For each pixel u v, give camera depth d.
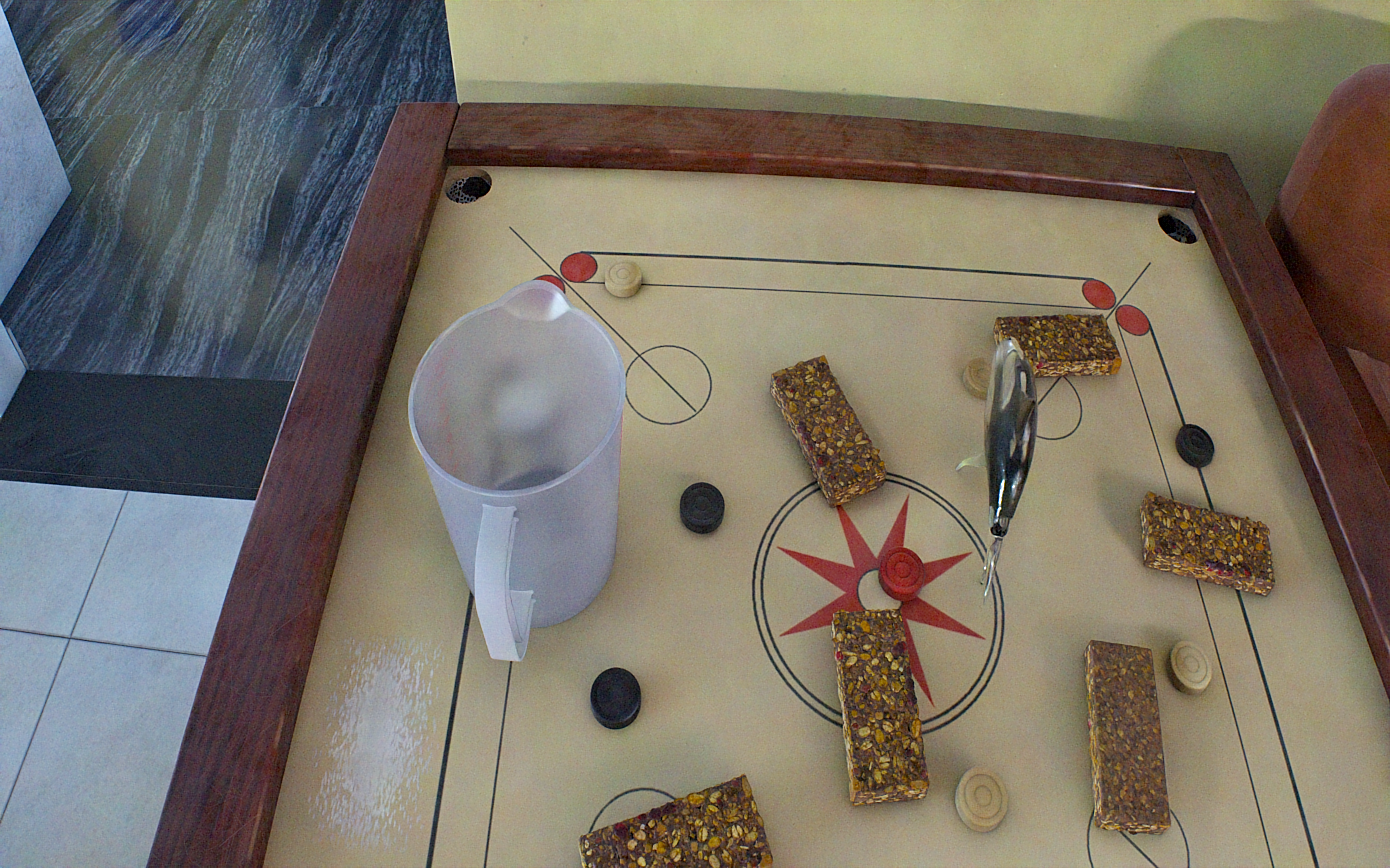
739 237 0.801
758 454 0.665
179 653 1.266
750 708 0.552
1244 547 0.605
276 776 0.505
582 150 0.843
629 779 0.525
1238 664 0.568
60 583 1.320
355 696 0.546
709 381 0.704
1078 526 0.633
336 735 0.532
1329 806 0.508
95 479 1.441
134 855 1.089
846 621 0.571
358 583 0.594
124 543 1.370
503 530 0.486
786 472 0.656
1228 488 0.654
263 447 1.493
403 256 0.752
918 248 0.800
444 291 0.755
